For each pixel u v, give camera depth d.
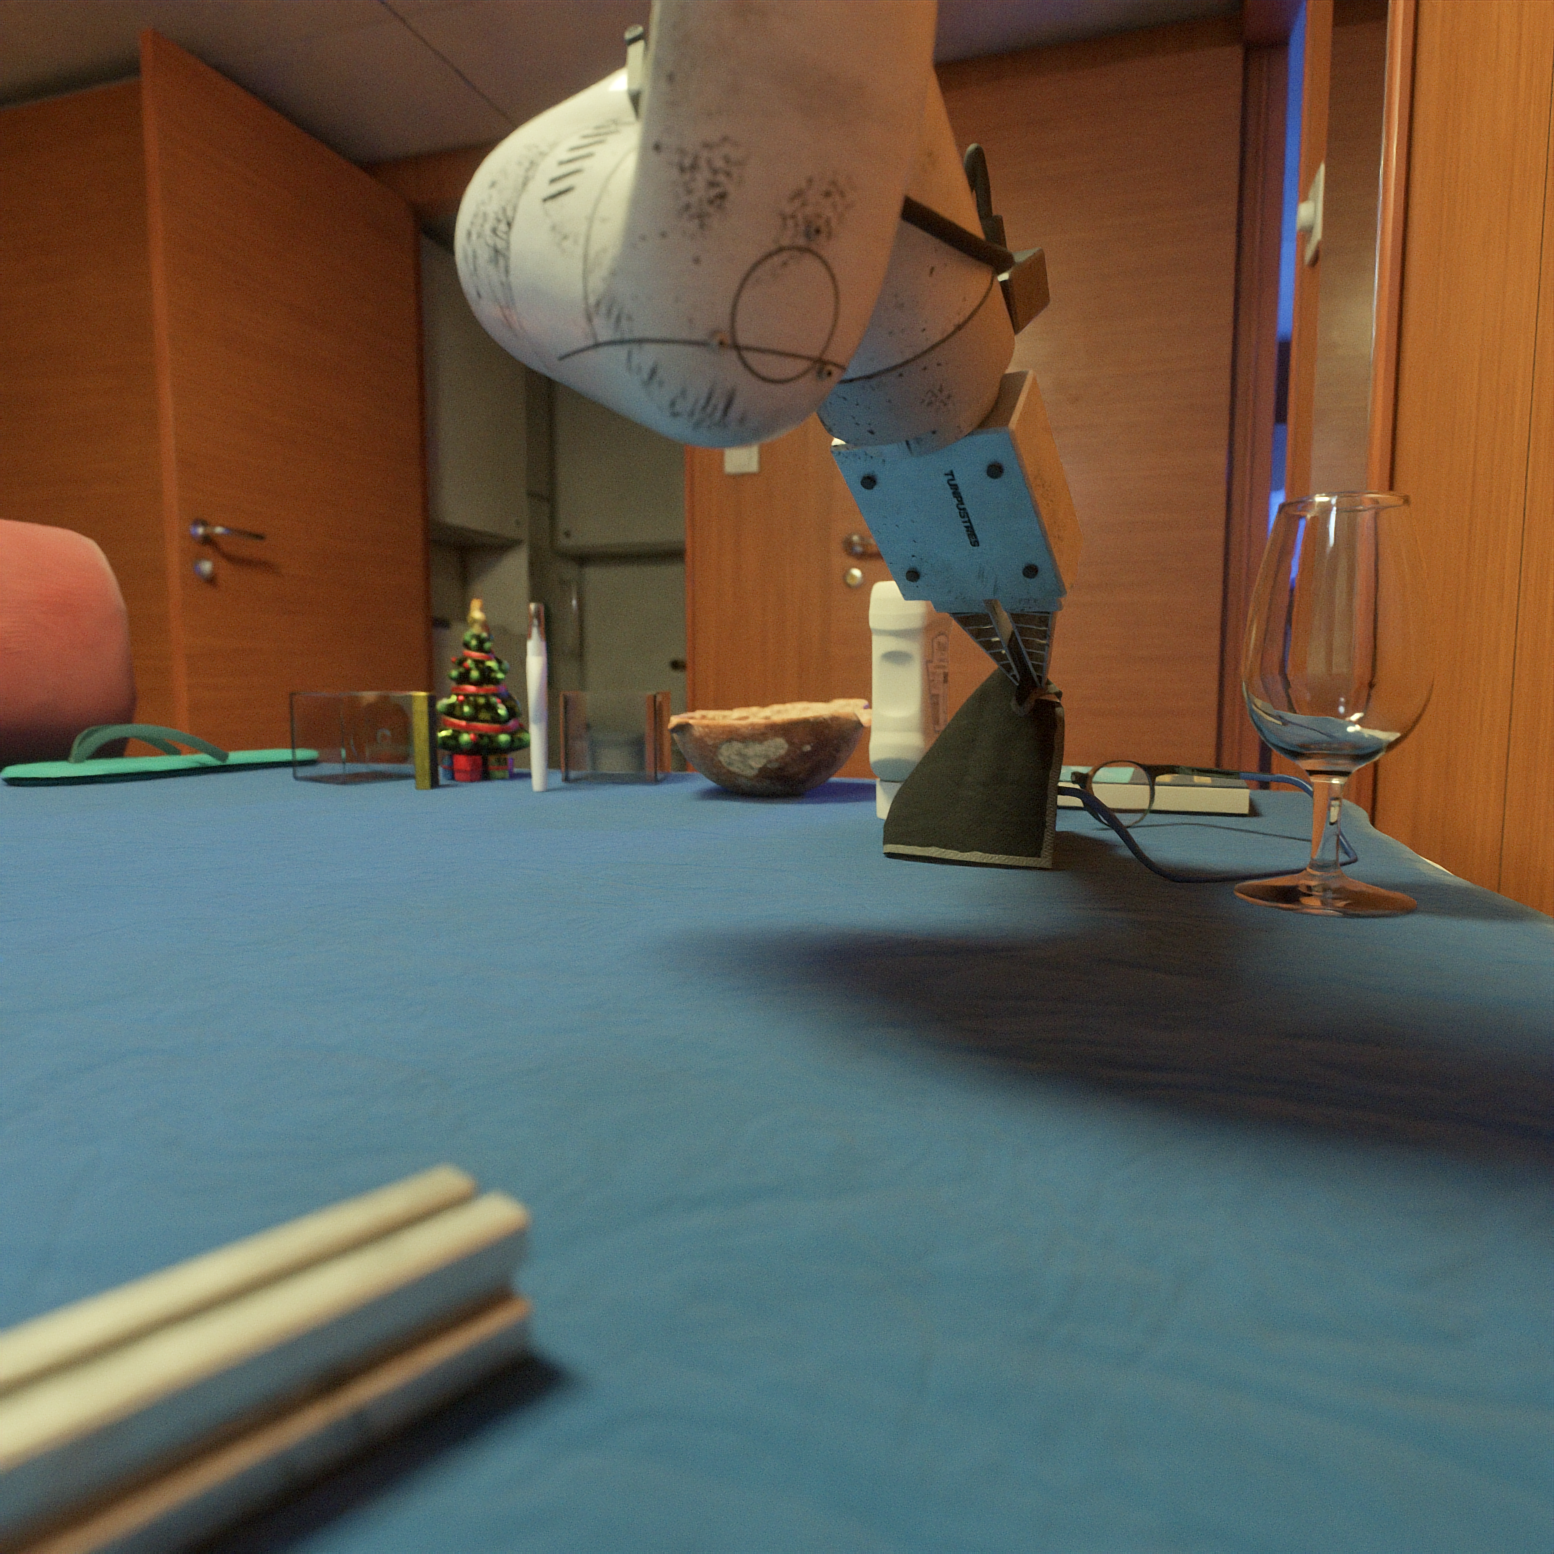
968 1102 0.219
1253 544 2.168
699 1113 0.213
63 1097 0.221
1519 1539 0.107
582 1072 0.236
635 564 4.483
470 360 3.285
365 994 0.293
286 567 2.381
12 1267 0.157
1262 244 2.112
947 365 0.345
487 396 3.381
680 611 4.441
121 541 2.421
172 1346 0.106
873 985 0.302
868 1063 0.241
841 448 0.408
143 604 2.419
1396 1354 0.137
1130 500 2.196
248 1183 0.184
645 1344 0.139
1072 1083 0.229
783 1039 0.257
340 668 2.560
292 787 0.846
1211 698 2.184
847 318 0.260
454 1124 0.208
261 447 2.300
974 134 2.221
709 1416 0.126
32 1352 0.105
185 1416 0.103
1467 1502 0.112
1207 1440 0.122
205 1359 0.105
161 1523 0.102
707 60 0.215
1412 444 0.833
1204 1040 0.256
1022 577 0.432
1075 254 2.184
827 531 2.516
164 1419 0.102
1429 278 0.800
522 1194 0.180
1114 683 2.239
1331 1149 0.196
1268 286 2.116
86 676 1.030
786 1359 0.136
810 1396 0.129
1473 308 0.700
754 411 0.260
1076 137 2.162
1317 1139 0.201
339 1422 0.116
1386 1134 0.202
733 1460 0.119
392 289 2.702
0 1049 0.250
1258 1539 0.108
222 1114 0.213
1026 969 0.319
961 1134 0.204
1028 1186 0.183
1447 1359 0.136
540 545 4.232
